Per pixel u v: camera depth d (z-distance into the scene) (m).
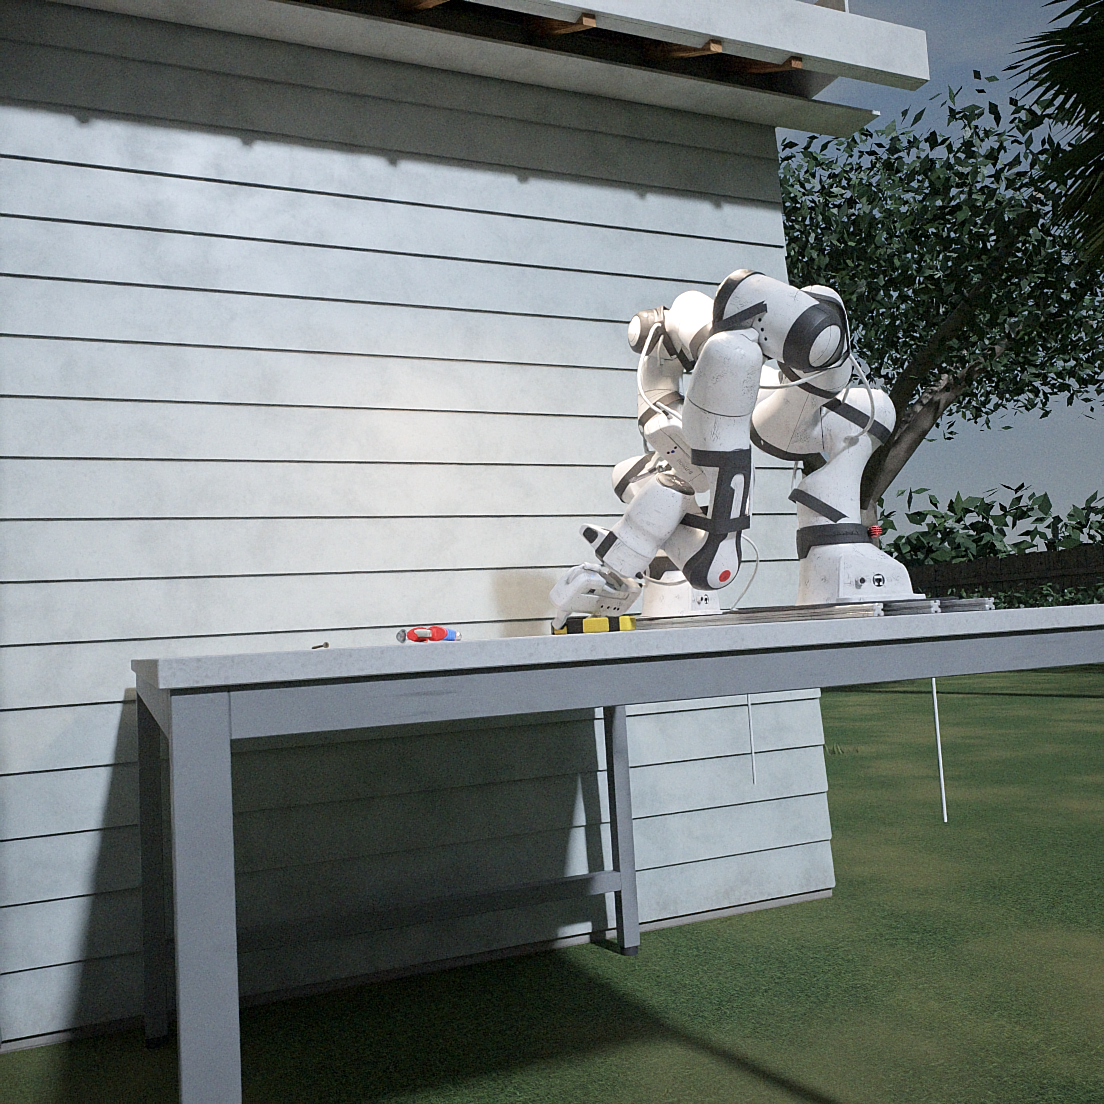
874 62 3.203
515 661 1.006
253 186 2.818
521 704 1.015
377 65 2.991
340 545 2.814
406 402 2.923
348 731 2.772
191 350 2.712
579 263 3.186
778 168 3.546
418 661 0.969
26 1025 2.413
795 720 3.347
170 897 2.566
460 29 3.108
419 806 2.834
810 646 1.153
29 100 2.614
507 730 2.958
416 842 2.816
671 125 3.374
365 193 2.933
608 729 2.915
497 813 2.918
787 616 1.798
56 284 2.597
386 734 2.811
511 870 2.917
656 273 3.293
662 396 2.416
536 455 3.068
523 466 3.056
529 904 2.757
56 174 2.621
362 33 2.863
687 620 2.105
